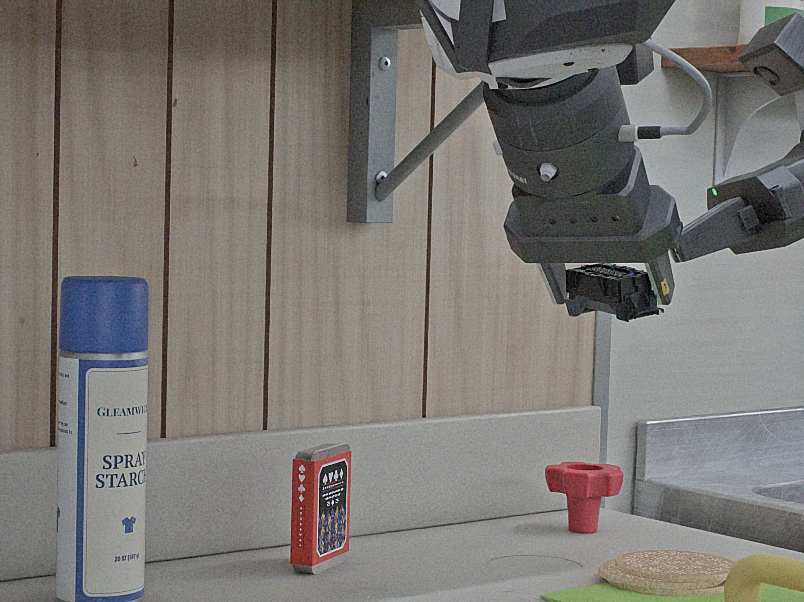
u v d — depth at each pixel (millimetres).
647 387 1843
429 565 1479
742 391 1936
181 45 1469
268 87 1525
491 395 1709
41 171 1398
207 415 1510
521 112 1136
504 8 834
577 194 1188
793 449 1969
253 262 1528
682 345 1872
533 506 1721
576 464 1660
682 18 1837
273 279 1542
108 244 1440
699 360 1890
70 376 1289
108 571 1294
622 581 1395
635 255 1220
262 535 1525
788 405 1987
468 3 839
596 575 1459
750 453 1924
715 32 1870
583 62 847
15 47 1377
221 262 1508
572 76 1126
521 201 1215
